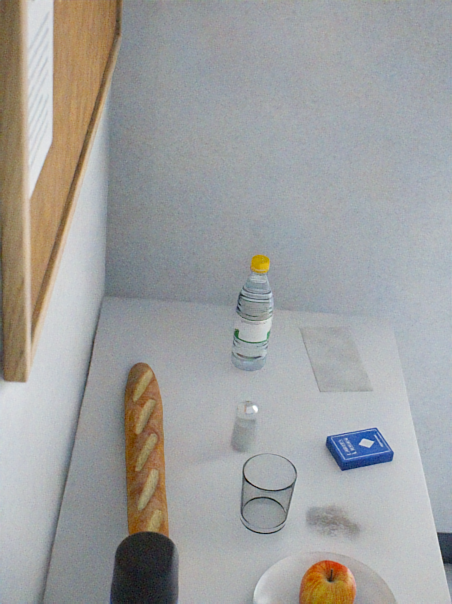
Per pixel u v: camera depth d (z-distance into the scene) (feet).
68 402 5.155
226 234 6.691
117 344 6.232
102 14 4.738
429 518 5.343
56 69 3.396
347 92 6.227
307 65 6.123
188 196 6.531
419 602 4.868
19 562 3.862
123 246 6.694
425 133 6.397
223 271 6.836
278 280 6.897
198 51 6.040
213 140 6.341
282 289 6.936
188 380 6.033
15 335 3.039
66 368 4.936
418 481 5.568
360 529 5.213
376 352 6.517
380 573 4.986
